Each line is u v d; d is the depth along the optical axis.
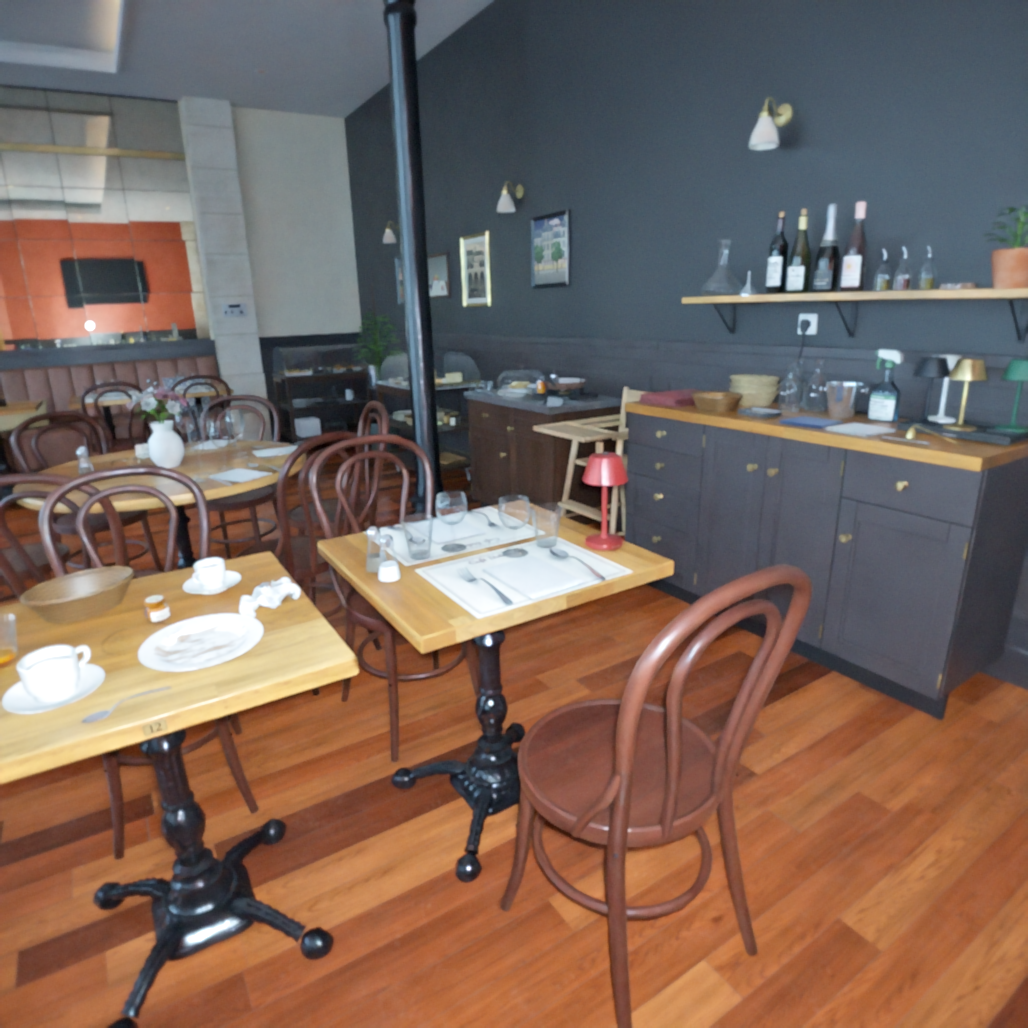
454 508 4.575
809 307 2.697
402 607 1.313
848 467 2.152
